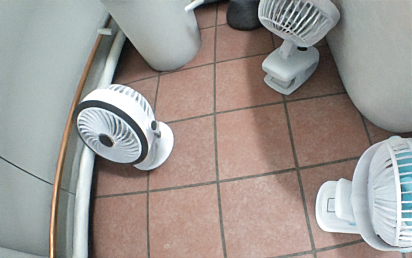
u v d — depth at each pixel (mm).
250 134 496
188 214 423
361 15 317
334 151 478
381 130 497
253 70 573
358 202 370
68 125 370
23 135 264
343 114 515
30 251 226
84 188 380
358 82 454
